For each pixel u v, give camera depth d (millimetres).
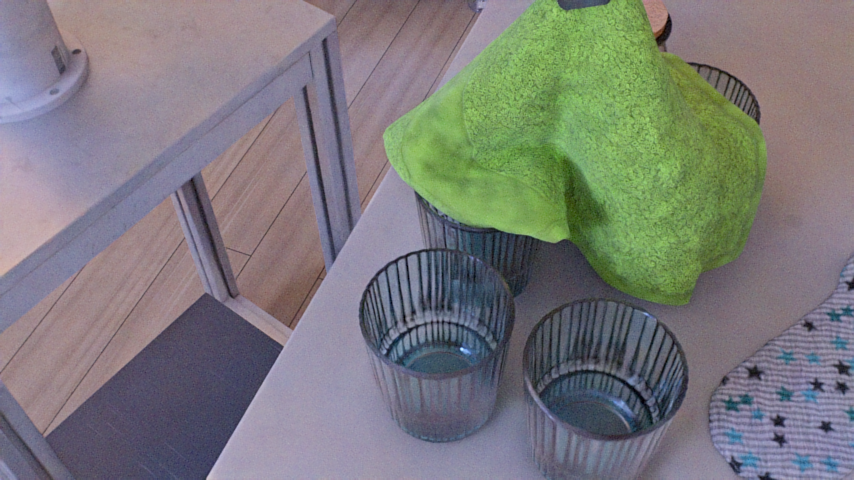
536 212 540
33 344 1747
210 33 926
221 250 1536
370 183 1973
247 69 892
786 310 618
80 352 1734
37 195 800
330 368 600
